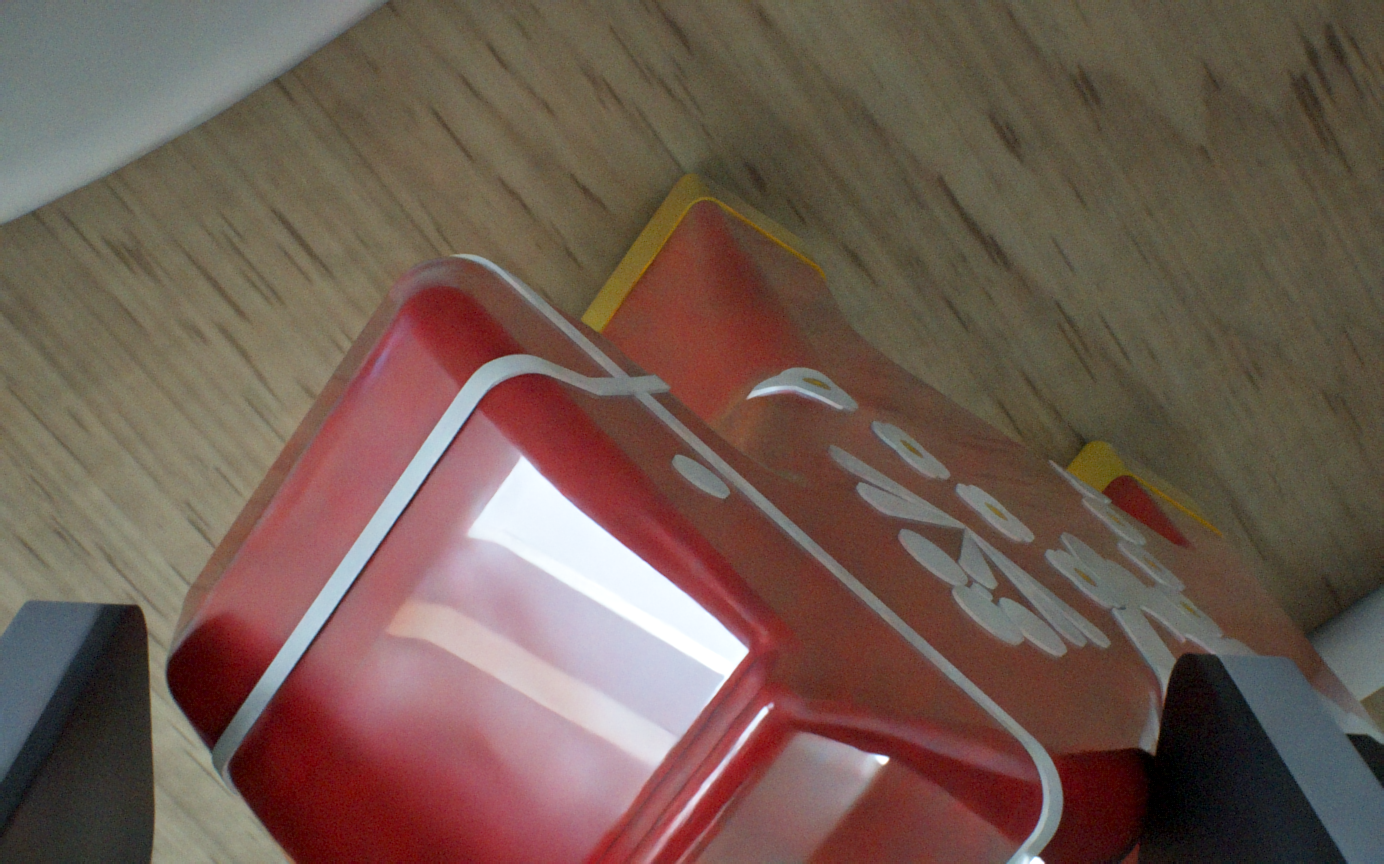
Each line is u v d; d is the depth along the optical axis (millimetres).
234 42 176
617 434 113
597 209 217
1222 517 246
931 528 142
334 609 117
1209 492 244
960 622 125
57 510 223
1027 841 111
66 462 220
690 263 196
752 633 102
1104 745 122
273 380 220
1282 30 220
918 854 108
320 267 215
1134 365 235
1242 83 222
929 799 105
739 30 211
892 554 129
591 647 107
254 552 121
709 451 121
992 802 108
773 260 198
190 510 225
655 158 216
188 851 244
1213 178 226
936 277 226
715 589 104
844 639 107
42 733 105
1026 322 231
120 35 174
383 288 217
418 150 211
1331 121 226
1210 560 211
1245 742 114
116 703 118
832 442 146
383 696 114
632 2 208
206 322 216
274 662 119
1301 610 253
